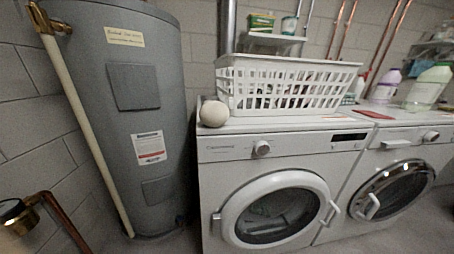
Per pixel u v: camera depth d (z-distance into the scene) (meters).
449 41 1.174
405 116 0.655
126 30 0.481
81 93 0.547
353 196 0.761
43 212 0.570
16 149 0.495
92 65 0.492
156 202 0.806
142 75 0.542
